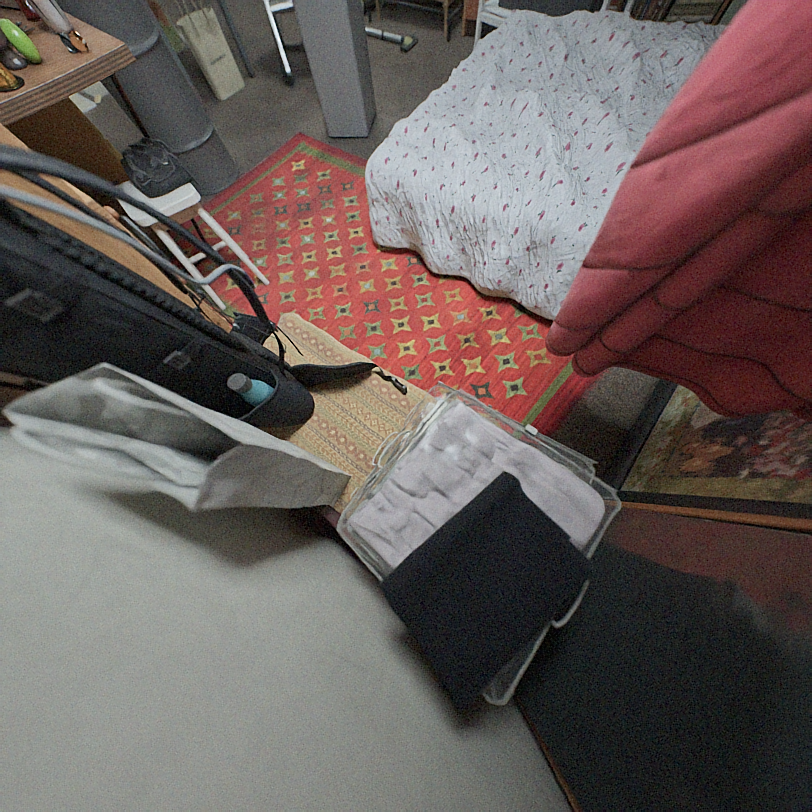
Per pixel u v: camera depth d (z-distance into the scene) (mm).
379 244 1539
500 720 628
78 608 280
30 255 345
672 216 358
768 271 430
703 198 332
